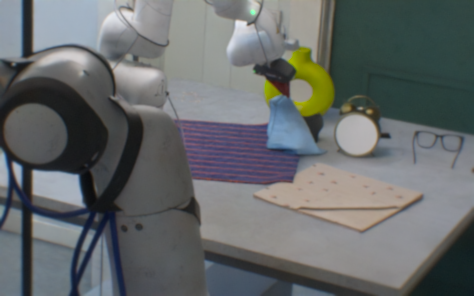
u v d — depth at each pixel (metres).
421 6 3.604
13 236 4.427
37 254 4.287
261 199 2.812
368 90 3.752
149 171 1.296
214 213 2.718
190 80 3.750
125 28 2.648
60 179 2.874
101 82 1.326
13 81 1.305
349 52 3.748
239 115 3.430
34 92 1.231
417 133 3.227
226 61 3.878
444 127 3.671
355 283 2.438
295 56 3.359
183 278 1.335
